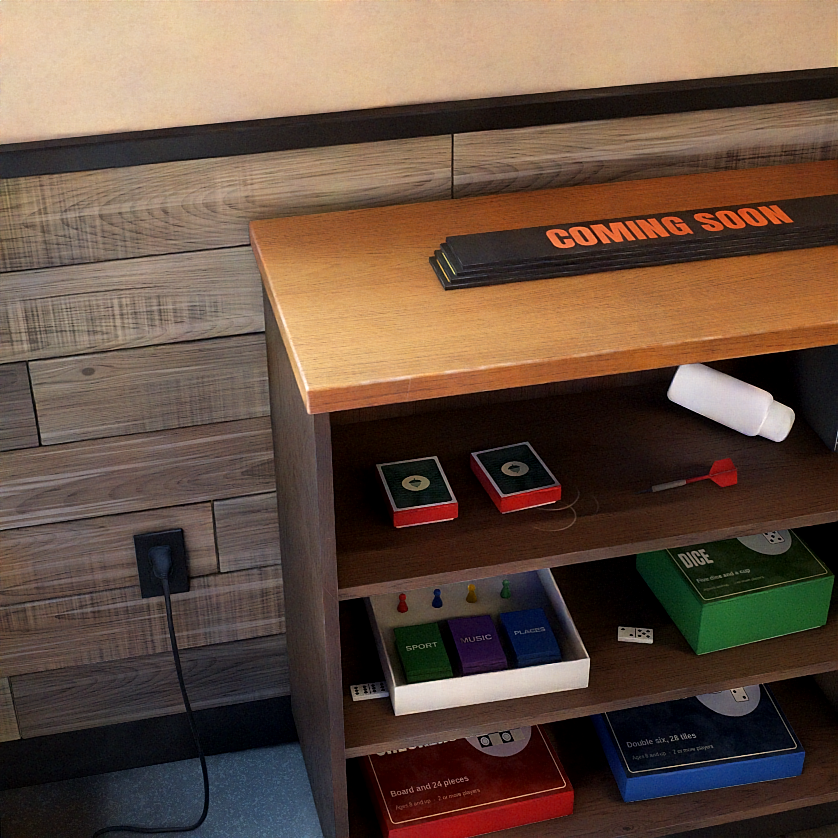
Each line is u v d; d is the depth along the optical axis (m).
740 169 2.015
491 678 1.951
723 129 2.009
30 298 1.899
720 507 1.894
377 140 1.877
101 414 2.009
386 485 1.888
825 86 1.987
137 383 1.997
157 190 1.861
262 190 1.895
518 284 1.738
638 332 1.642
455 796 2.097
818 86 1.984
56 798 2.312
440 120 1.883
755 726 2.209
